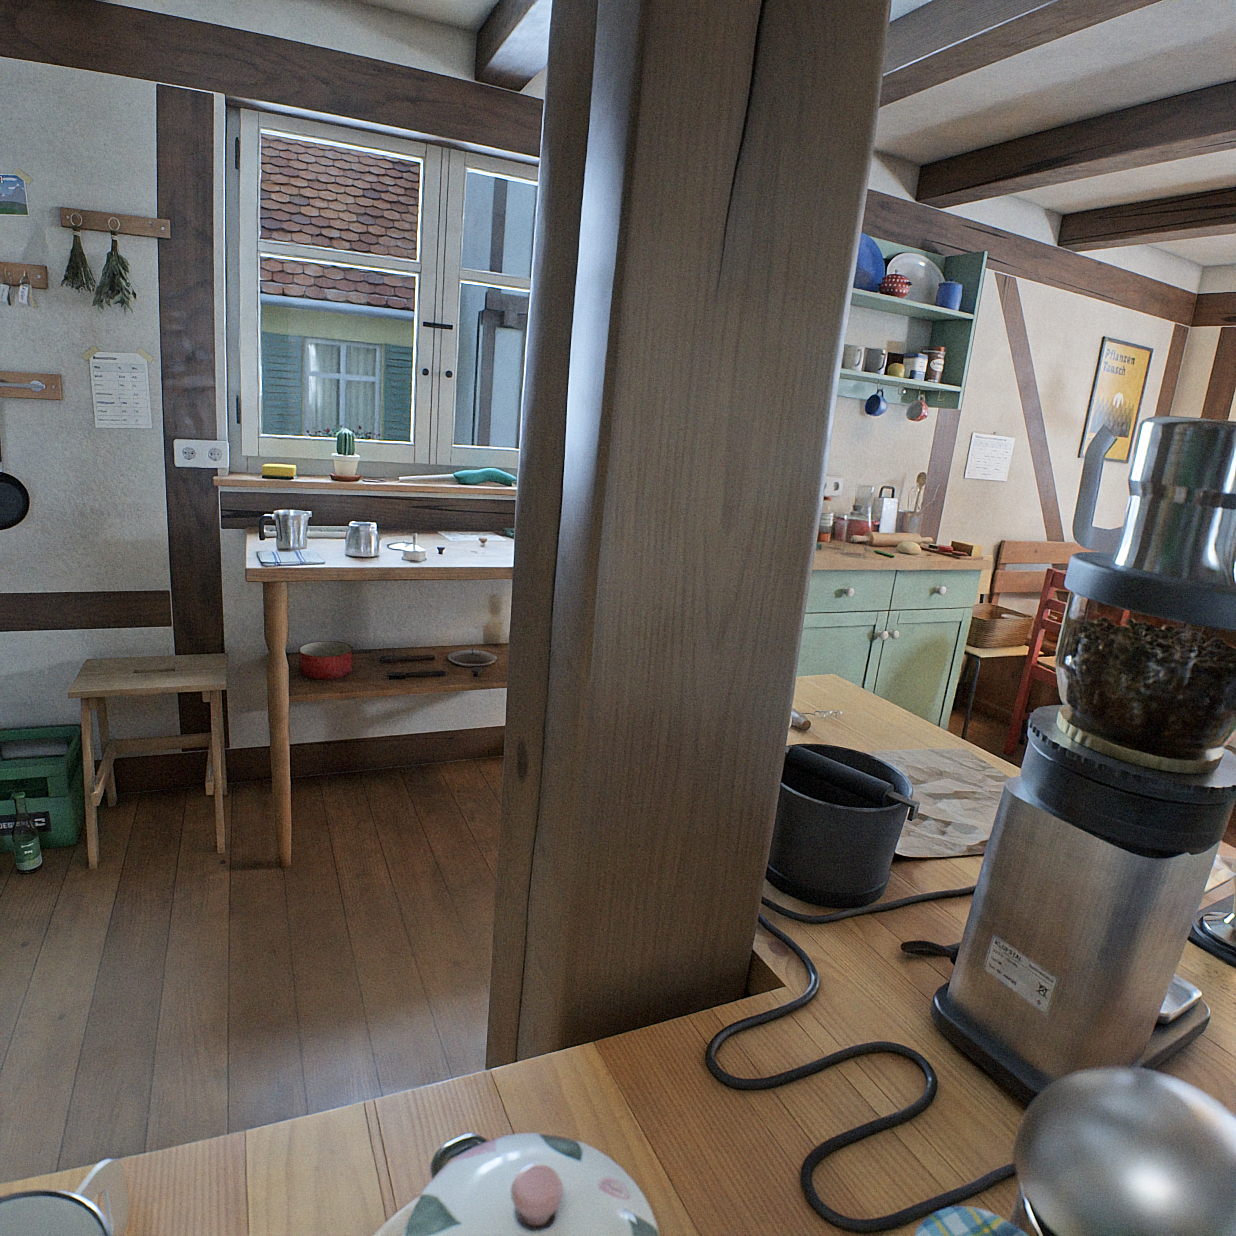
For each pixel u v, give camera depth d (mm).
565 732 515
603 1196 303
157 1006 1609
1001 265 3341
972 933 533
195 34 1967
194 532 2314
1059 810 473
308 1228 380
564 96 486
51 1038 1489
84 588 2229
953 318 3112
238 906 1963
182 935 1833
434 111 2265
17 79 1835
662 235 423
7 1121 1299
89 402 2108
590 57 448
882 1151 455
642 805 523
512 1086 481
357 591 2572
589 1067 502
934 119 2558
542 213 526
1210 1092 509
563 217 492
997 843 514
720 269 444
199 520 2311
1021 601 4013
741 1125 467
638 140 402
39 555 2156
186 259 2110
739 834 568
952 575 3057
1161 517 431
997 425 3593
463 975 1809
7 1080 1380
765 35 414
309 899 2023
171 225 2072
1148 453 435
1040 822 484
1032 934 490
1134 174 2798
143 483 2221
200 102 2017
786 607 530
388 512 2542
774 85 424
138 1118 1346
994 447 3614
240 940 1841
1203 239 3465
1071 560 481
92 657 2287
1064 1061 474
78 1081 1402
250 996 1671
